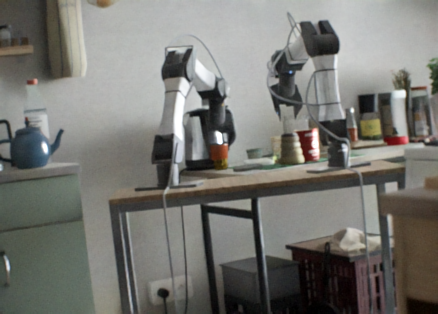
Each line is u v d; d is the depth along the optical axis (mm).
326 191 3342
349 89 3396
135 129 2943
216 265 3102
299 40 2497
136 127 2945
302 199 3286
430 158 1730
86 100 2853
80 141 2844
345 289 2794
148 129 2967
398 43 3525
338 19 3370
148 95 2966
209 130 2794
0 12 2701
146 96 2962
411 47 3562
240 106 3148
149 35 2966
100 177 2880
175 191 2242
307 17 3295
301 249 2989
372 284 2767
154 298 2941
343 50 3382
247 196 2232
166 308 2943
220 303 3110
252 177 2423
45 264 2359
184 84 2444
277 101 2738
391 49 3506
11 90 2724
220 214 2859
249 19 3166
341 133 2378
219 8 3103
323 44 2361
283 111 3241
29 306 2334
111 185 2900
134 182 2942
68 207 2393
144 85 2958
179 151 2352
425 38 3602
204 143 2891
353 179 2248
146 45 2961
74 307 2401
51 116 2793
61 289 2382
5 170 2463
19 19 2734
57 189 2377
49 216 2365
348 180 2247
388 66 3498
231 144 2992
